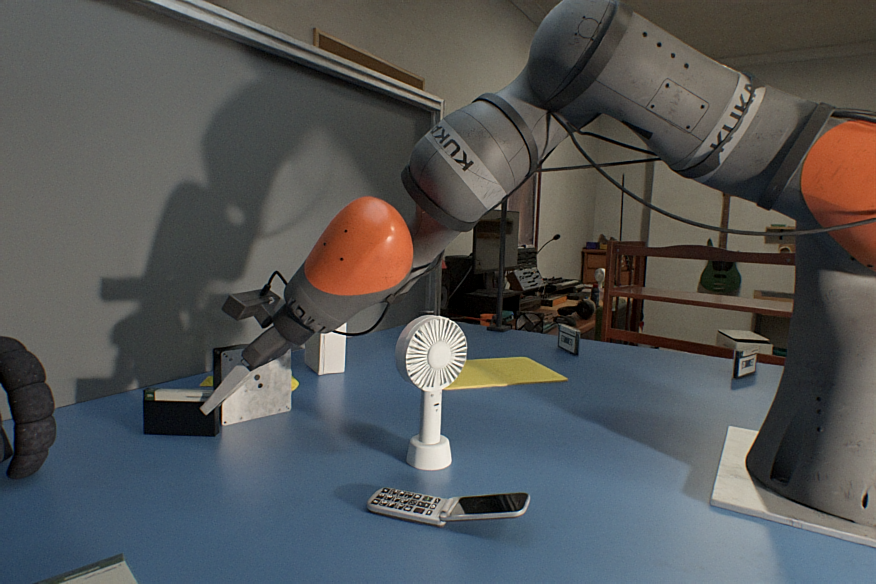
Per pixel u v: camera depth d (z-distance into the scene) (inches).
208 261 46.01
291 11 79.56
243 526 23.47
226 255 47.48
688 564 21.78
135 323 41.14
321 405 39.25
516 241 120.97
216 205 46.21
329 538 22.79
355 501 25.88
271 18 76.55
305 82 53.51
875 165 23.05
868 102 175.65
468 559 21.65
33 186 34.76
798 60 183.57
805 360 27.39
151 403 32.76
